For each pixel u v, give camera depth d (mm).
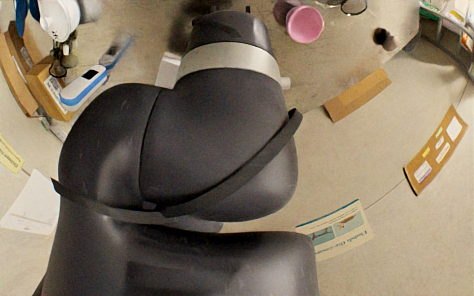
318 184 674
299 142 1074
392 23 344
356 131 899
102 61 314
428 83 727
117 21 294
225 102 78
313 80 361
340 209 339
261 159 57
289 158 61
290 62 341
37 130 294
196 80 92
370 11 328
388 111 856
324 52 343
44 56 302
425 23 1219
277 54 334
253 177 51
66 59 308
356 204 287
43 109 361
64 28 230
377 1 323
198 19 154
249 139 64
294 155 65
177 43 313
